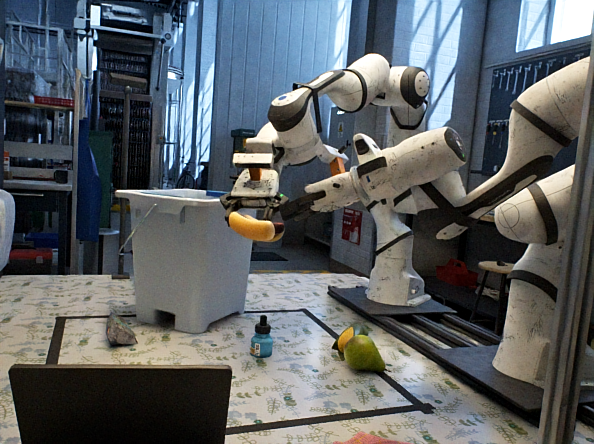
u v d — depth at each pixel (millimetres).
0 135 2589
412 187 996
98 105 6676
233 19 6922
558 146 841
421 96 1434
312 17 7274
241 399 945
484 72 4975
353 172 972
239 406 917
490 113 4851
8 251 2493
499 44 4793
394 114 1521
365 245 5046
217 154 7086
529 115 829
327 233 7423
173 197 1222
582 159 423
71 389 658
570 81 791
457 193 946
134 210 1302
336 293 1651
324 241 6832
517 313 1060
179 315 1282
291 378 1054
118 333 1144
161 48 10274
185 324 1278
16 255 3844
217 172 7118
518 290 1059
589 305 430
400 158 914
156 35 9765
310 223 7680
